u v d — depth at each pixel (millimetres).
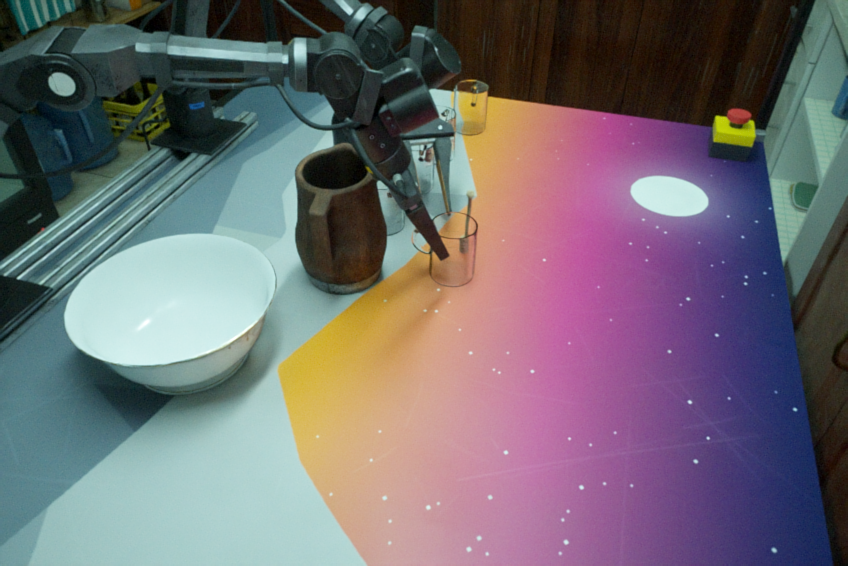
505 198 1133
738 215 1096
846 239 1347
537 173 1198
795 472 714
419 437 745
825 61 1707
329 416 767
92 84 657
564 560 635
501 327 885
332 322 890
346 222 853
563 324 890
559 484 699
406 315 902
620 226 1070
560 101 2526
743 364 836
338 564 631
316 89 706
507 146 1277
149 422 759
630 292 943
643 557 638
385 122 751
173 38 684
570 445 738
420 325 887
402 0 2560
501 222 1077
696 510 678
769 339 871
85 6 2419
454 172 1199
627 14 2253
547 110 1401
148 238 1035
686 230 1062
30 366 825
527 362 835
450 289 945
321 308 911
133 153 2752
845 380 1182
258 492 690
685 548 646
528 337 870
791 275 1593
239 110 1390
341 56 688
